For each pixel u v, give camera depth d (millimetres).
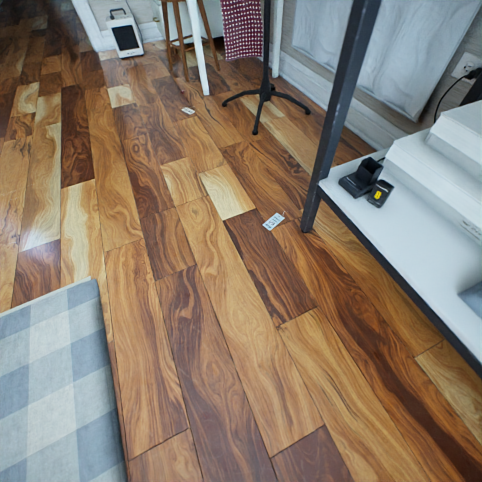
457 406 596
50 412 623
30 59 2077
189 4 1204
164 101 1544
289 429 584
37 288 828
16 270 873
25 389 655
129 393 641
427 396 609
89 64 1954
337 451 558
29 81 1815
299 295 773
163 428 596
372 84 1082
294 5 1363
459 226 571
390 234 573
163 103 1529
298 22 1353
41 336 733
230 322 734
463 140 541
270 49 1714
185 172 1139
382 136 1132
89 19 1945
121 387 650
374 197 606
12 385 662
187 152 1229
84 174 1164
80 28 2531
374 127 1155
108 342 718
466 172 562
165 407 620
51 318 763
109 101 1577
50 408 628
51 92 1691
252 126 1336
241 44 1400
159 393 638
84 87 1713
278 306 756
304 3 1270
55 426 606
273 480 536
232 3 1233
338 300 759
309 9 1258
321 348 682
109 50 2118
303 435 577
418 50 868
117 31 1846
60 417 616
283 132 1291
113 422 605
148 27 2130
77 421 609
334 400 613
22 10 3092
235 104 1483
